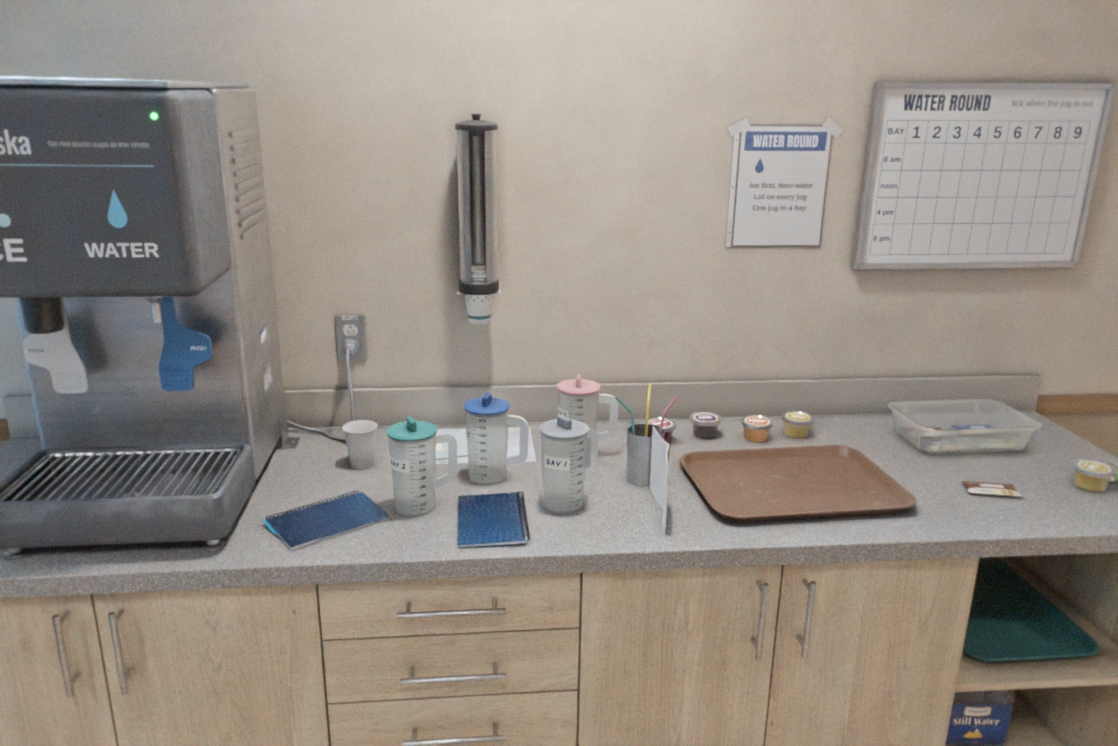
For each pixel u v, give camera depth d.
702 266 2.117
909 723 1.823
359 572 1.544
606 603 1.660
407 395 2.132
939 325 2.226
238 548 1.583
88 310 1.636
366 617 1.620
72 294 1.411
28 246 1.376
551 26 1.912
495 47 1.914
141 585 1.511
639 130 2.000
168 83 1.332
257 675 1.636
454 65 1.918
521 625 1.658
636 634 1.689
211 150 1.506
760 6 1.940
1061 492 1.846
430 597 1.619
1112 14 2.021
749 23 1.949
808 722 1.797
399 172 1.979
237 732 1.672
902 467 1.958
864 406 2.261
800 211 2.094
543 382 2.173
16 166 1.338
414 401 2.139
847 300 2.181
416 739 1.717
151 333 1.661
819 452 2.007
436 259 2.049
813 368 2.231
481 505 1.736
